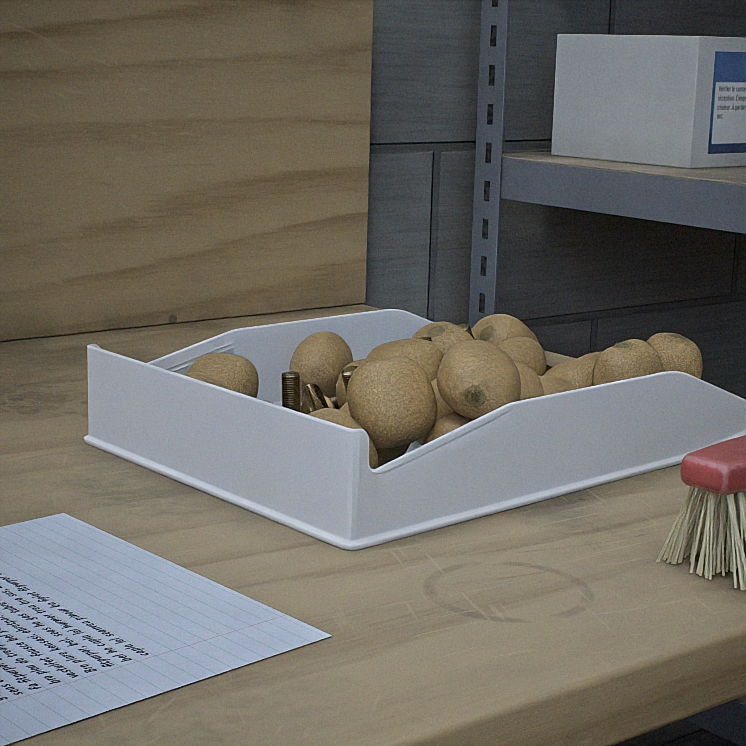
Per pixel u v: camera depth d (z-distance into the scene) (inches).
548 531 29.87
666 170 52.60
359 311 53.88
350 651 23.71
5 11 44.86
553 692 22.52
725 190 48.97
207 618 24.82
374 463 30.49
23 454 34.35
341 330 40.34
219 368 36.06
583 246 66.57
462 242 62.12
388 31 57.75
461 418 31.53
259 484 30.46
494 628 24.80
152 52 48.13
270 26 50.67
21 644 23.56
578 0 63.60
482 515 30.66
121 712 21.35
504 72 56.69
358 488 28.31
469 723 21.48
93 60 46.92
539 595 26.36
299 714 21.44
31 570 26.83
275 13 50.69
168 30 48.33
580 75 57.22
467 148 61.33
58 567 27.02
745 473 26.71
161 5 48.01
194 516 30.21
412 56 58.69
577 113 57.57
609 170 53.03
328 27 52.13
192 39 48.93
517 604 25.90
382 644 24.02
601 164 54.57
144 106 48.31
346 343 38.84
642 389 33.73
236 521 29.97
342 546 28.46
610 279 68.05
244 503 30.78
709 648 24.65
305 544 28.71
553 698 22.49
